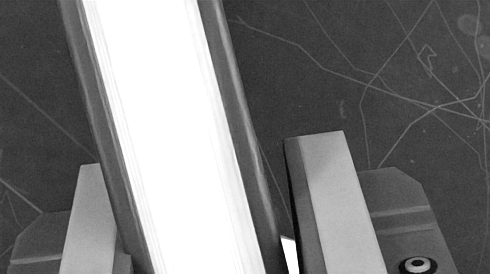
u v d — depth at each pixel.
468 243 0.257
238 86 0.109
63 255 0.112
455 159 0.254
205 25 0.108
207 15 0.108
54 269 0.118
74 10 0.107
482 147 0.254
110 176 0.109
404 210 0.120
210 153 0.112
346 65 0.250
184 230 0.113
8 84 0.246
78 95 0.247
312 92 0.250
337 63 0.250
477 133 0.254
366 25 0.249
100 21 0.110
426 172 0.254
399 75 0.251
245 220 0.113
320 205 0.115
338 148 0.126
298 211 0.114
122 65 0.111
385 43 0.250
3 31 0.245
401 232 0.117
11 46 0.245
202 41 0.111
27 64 0.246
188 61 0.111
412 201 0.122
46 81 0.247
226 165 0.113
